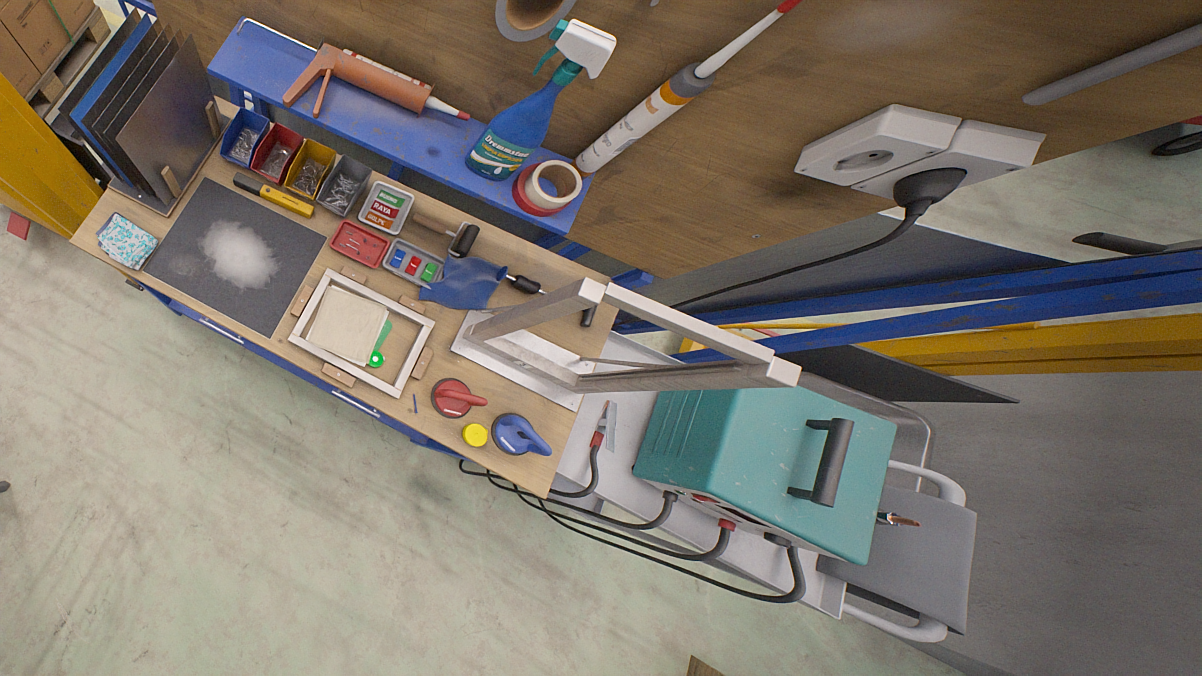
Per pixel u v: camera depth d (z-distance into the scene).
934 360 1.362
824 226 0.698
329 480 1.791
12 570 1.715
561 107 0.705
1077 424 1.490
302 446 1.825
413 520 1.754
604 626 1.668
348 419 1.852
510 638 1.656
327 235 1.089
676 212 0.783
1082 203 2.068
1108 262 0.845
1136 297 0.807
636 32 0.574
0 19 1.836
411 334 1.025
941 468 1.631
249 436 1.835
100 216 1.102
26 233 1.927
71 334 1.947
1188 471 1.347
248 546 1.731
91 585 1.700
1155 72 0.475
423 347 1.005
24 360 1.918
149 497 1.777
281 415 1.857
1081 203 2.068
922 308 1.965
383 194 1.111
